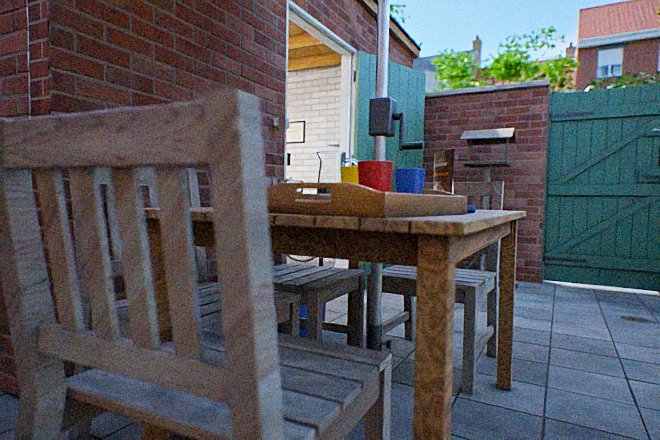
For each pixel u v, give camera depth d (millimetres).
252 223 466
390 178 875
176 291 543
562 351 2285
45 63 1510
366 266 3724
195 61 2065
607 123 3955
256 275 476
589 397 1748
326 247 880
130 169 540
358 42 3659
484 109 4429
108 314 611
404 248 802
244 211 455
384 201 730
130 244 565
